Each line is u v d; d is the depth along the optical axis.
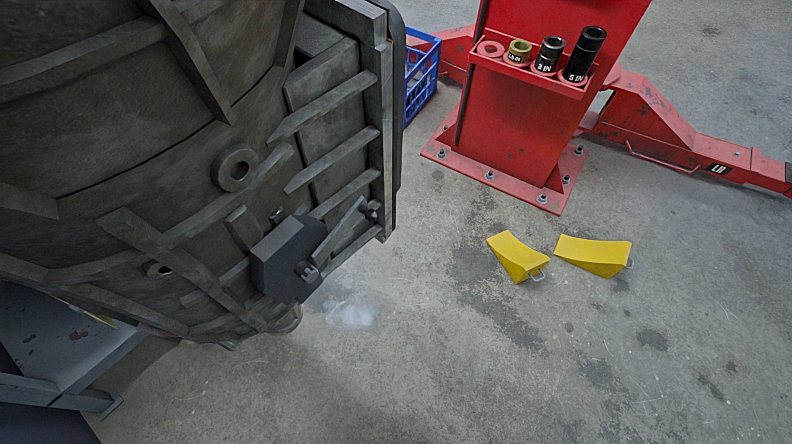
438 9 2.248
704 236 1.427
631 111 1.484
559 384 1.143
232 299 0.335
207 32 0.133
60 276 0.221
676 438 1.074
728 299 1.295
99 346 0.986
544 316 1.256
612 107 1.508
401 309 1.263
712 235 1.429
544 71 1.050
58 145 0.128
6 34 0.090
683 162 1.538
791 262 1.373
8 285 1.074
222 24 0.136
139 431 1.070
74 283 0.227
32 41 0.094
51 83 0.100
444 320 1.244
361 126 0.354
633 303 1.283
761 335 1.232
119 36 0.104
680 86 1.888
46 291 0.273
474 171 1.566
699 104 1.818
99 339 0.996
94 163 0.148
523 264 1.236
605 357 1.187
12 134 0.113
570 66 1.008
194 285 0.300
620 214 1.477
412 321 1.241
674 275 1.340
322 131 0.312
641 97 1.426
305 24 0.295
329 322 1.237
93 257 0.221
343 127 0.332
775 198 1.524
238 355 1.179
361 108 0.338
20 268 0.208
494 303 1.278
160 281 0.273
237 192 0.255
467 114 1.428
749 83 1.899
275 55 0.200
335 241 0.358
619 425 1.088
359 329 1.226
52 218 0.152
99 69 0.111
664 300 1.290
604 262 1.270
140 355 1.178
